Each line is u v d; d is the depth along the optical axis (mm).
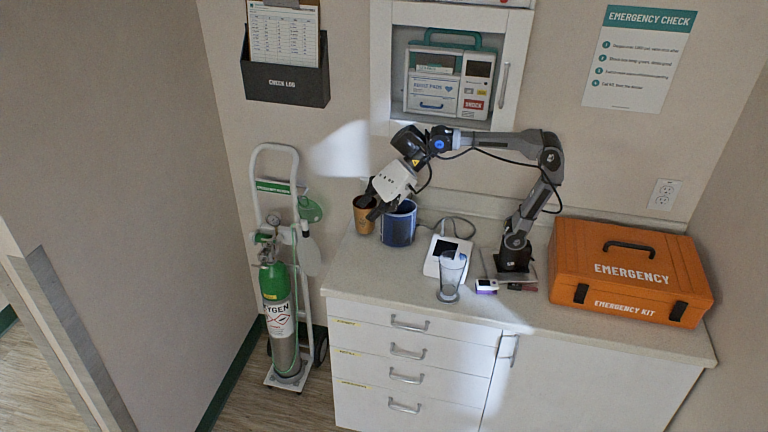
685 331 1359
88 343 1298
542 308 1418
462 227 1691
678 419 1467
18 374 2239
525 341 1436
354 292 1459
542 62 1411
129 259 1411
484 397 1633
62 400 2143
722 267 1345
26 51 1008
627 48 1336
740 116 1368
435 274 1496
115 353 1411
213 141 1761
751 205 1250
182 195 1622
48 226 1123
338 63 1554
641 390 1444
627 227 1509
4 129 986
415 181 1355
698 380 1384
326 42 1509
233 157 1869
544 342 1421
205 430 2016
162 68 1431
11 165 1012
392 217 1537
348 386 1777
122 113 1300
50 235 1132
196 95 1617
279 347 2032
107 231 1309
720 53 1295
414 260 1565
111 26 1219
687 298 1302
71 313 1225
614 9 1289
